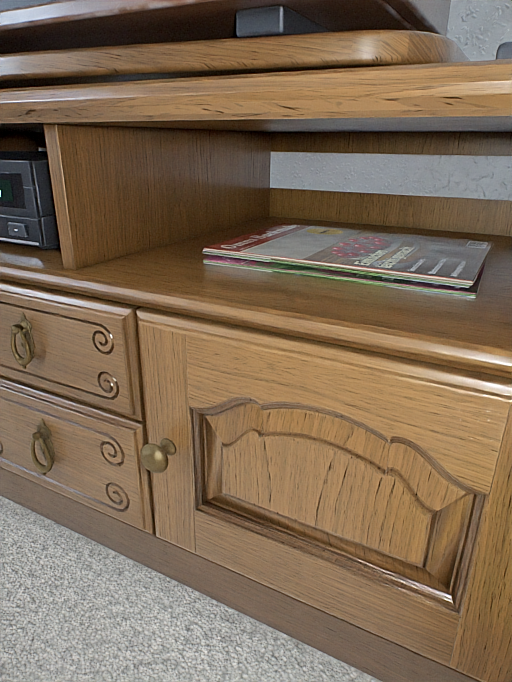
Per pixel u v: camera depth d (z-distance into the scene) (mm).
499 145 695
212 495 511
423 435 367
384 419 378
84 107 400
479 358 332
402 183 794
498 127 493
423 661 470
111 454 559
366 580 440
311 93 311
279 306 411
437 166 762
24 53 443
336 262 492
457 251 545
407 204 779
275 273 513
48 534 690
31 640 544
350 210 825
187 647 538
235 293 445
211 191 718
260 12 361
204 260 551
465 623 405
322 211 849
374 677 508
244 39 375
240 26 371
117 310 483
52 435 600
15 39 486
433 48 356
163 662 522
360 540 429
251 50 374
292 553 473
